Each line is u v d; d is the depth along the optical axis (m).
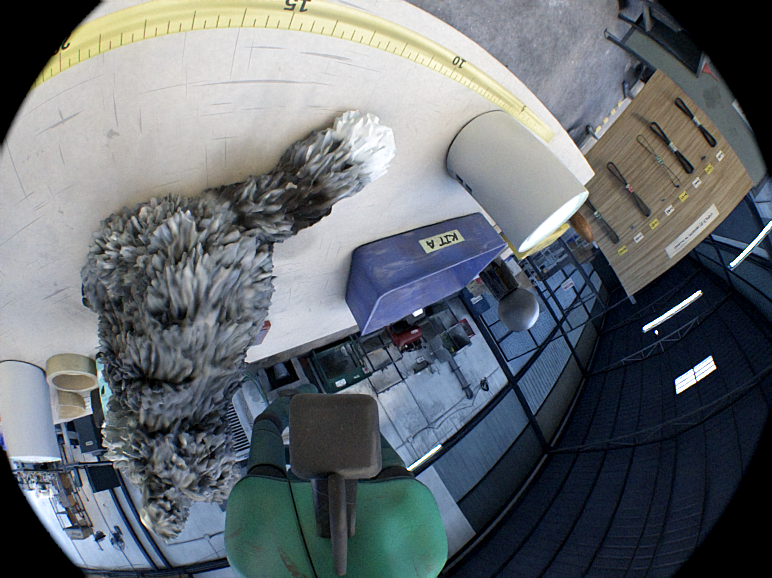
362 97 0.132
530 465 5.236
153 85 0.053
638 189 1.006
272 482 0.072
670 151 0.644
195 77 0.066
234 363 0.136
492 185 0.196
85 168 0.054
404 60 0.113
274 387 4.139
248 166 0.139
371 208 0.257
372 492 0.074
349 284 0.383
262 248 0.138
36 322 0.067
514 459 5.194
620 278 1.335
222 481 0.121
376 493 0.074
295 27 0.068
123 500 1.617
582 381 8.133
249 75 0.083
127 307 0.088
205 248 0.109
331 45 0.087
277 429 0.119
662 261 0.984
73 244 0.076
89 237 0.086
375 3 0.067
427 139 0.196
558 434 6.185
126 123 0.058
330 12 0.066
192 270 0.101
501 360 6.575
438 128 0.187
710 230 0.541
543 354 7.762
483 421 5.507
